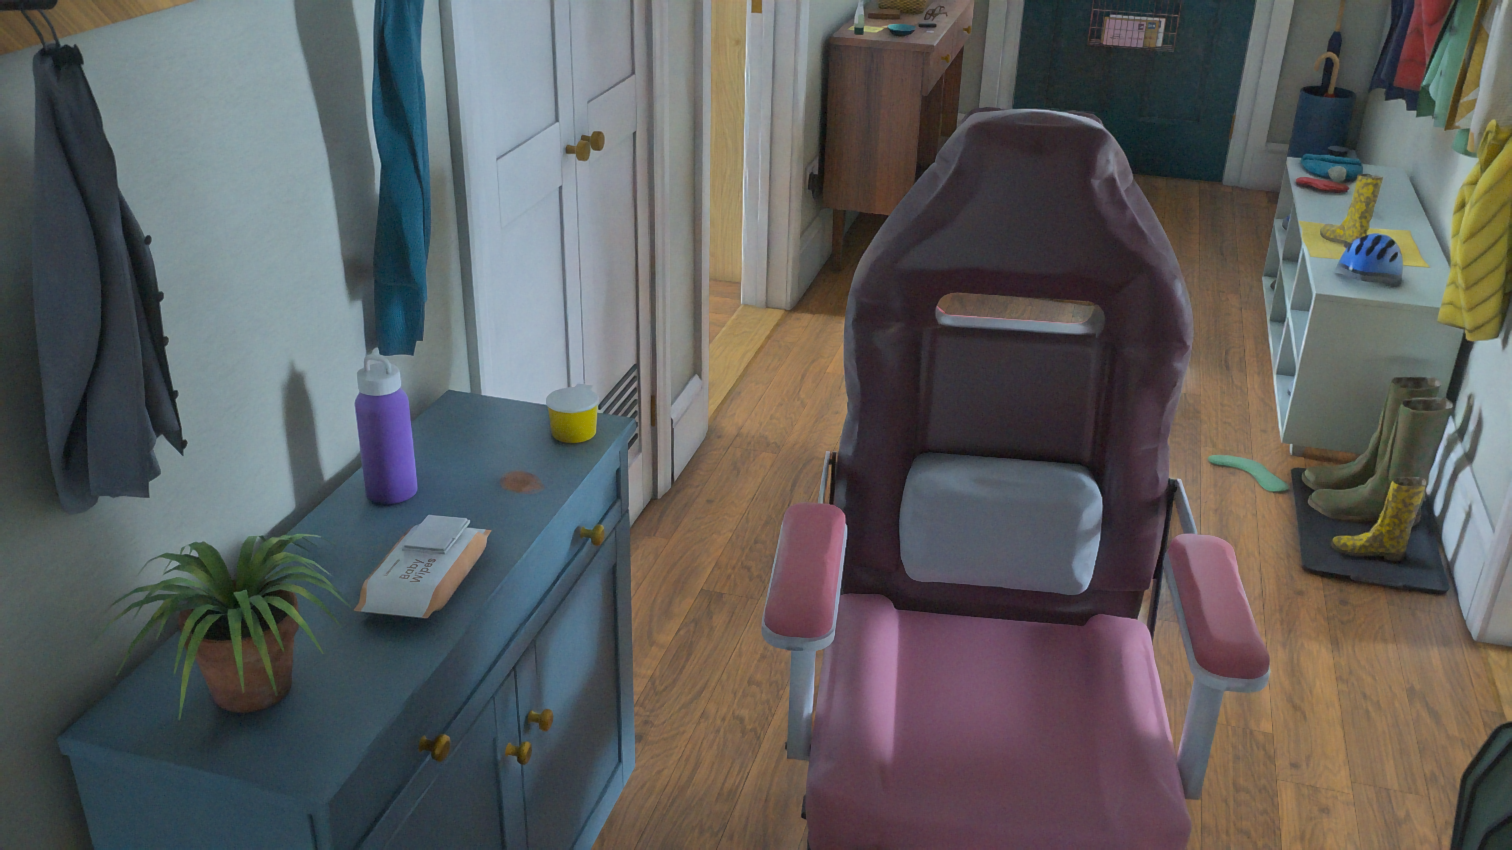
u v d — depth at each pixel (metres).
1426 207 4.156
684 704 2.720
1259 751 2.634
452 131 2.124
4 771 1.410
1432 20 3.592
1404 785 2.558
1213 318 4.538
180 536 1.631
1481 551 2.996
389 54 1.767
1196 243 5.186
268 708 1.486
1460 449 3.333
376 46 1.720
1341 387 3.545
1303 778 2.569
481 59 2.192
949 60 4.611
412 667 1.555
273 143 1.694
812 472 3.561
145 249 1.339
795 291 4.529
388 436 1.820
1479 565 2.990
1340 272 3.527
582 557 2.002
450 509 1.861
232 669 1.435
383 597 1.630
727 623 2.965
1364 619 3.030
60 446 1.349
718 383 4.009
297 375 1.820
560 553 1.933
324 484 1.925
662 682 2.780
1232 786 2.546
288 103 1.712
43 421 1.391
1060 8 5.729
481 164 2.210
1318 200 4.126
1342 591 3.126
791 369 4.115
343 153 1.848
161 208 1.514
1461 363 3.480
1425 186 4.214
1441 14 3.577
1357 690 2.807
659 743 2.616
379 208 1.898
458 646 1.609
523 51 2.353
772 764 2.571
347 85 1.833
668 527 3.306
